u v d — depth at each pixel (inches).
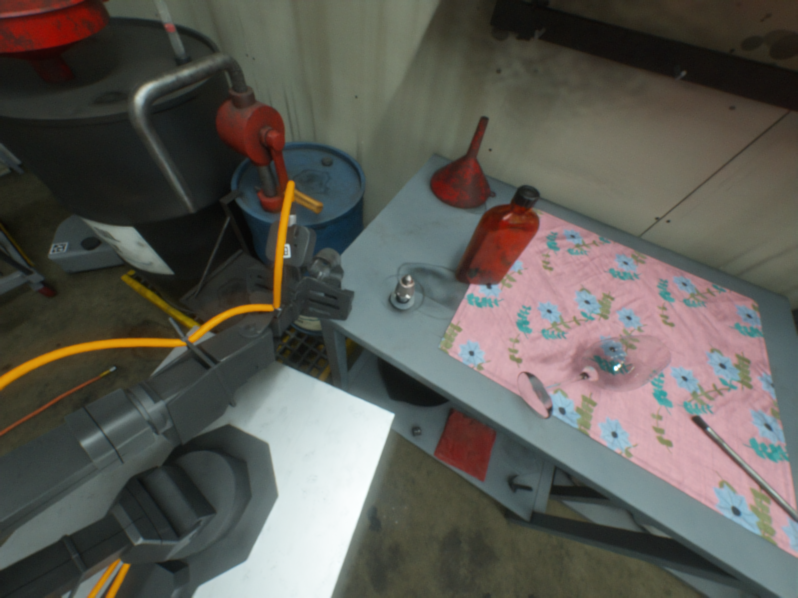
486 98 26.39
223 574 17.41
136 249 36.82
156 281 43.49
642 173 24.39
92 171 27.63
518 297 22.73
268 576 17.52
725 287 25.17
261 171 26.72
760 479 16.82
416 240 25.17
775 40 17.04
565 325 21.70
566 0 19.96
